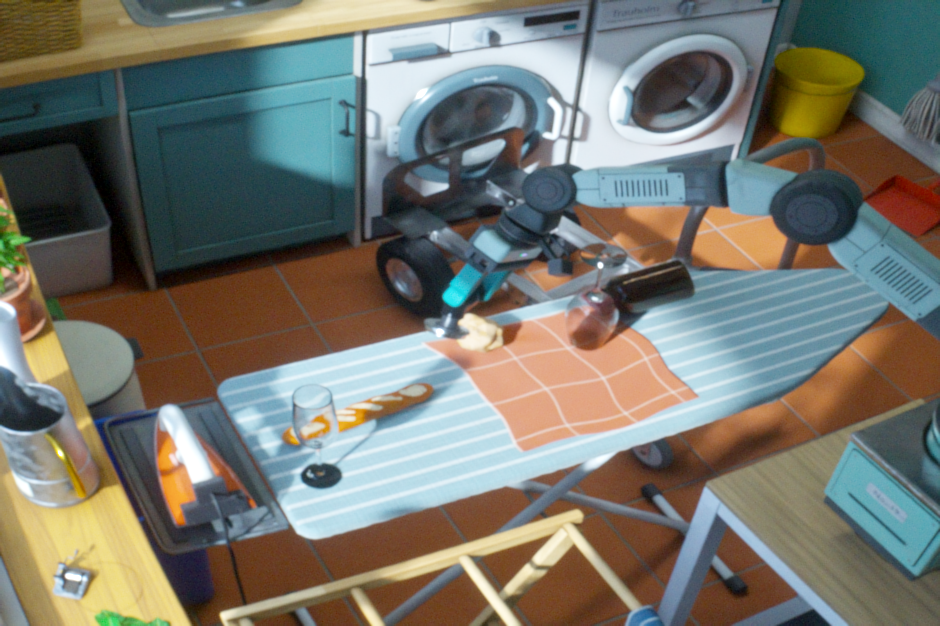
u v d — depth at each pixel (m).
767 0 3.581
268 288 3.255
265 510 1.633
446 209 3.301
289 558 2.491
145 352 2.974
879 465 1.550
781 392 1.980
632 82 3.494
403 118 3.190
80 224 3.372
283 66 2.907
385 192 3.107
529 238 1.609
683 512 2.759
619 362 1.989
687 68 3.949
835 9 4.416
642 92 4.018
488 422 1.836
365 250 3.452
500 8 3.082
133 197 2.940
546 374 1.944
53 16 2.529
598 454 1.823
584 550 1.591
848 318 2.157
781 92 4.192
